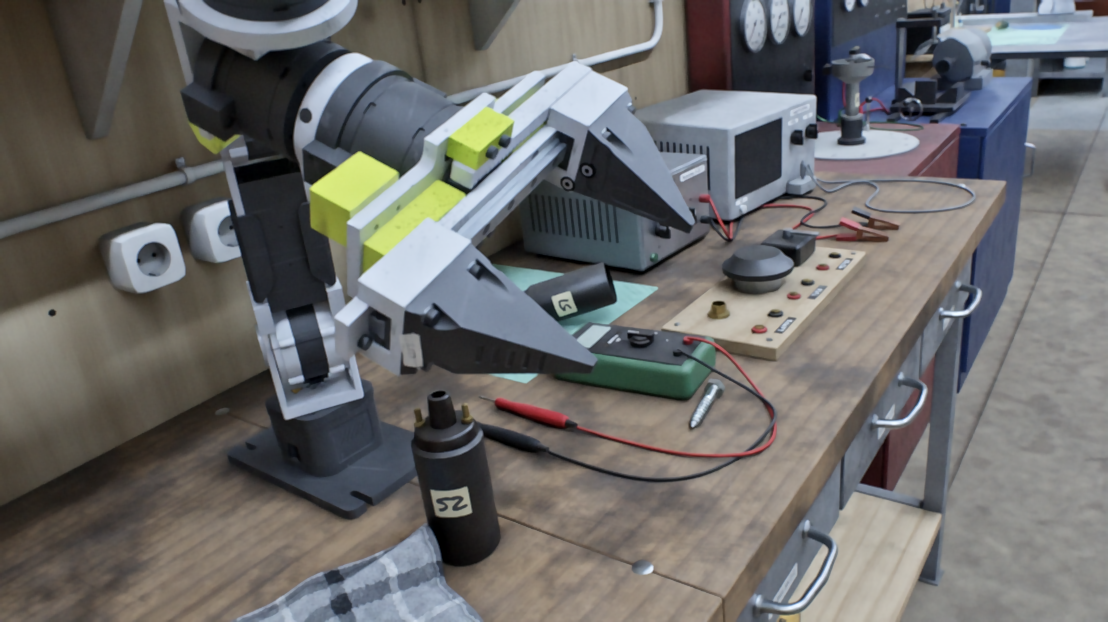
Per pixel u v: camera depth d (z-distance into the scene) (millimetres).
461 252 304
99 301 889
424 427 646
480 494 654
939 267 1138
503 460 809
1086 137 5183
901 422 1036
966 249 1228
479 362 306
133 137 894
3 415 825
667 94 1830
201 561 711
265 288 703
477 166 333
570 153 387
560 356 306
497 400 900
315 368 758
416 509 749
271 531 741
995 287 2751
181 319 971
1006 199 2678
